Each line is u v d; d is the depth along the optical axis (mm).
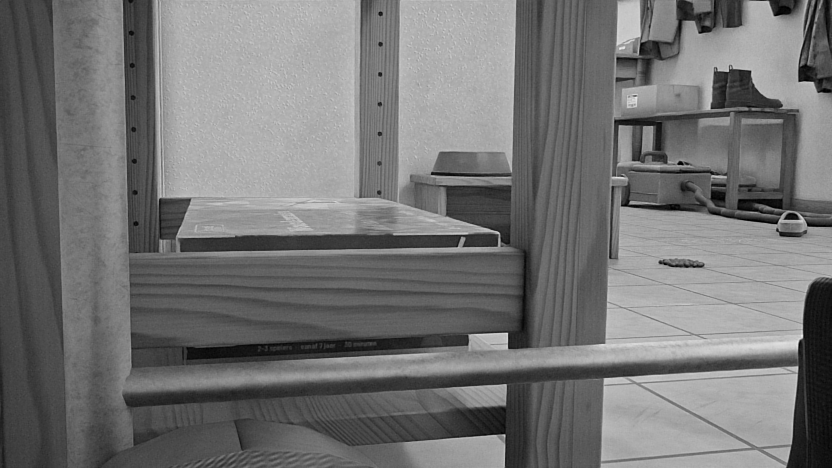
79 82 264
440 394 490
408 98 2010
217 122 1906
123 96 276
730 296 1435
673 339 1095
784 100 3733
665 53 4536
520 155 442
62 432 380
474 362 313
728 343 342
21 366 372
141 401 284
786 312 1294
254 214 618
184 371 289
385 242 486
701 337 1109
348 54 1963
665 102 4262
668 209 3709
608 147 432
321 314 411
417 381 307
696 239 2401
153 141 846
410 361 308
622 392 848
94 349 273
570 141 427
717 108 3734
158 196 856
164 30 1857
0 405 374
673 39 4516
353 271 413
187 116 1888
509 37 2057
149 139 845
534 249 429
